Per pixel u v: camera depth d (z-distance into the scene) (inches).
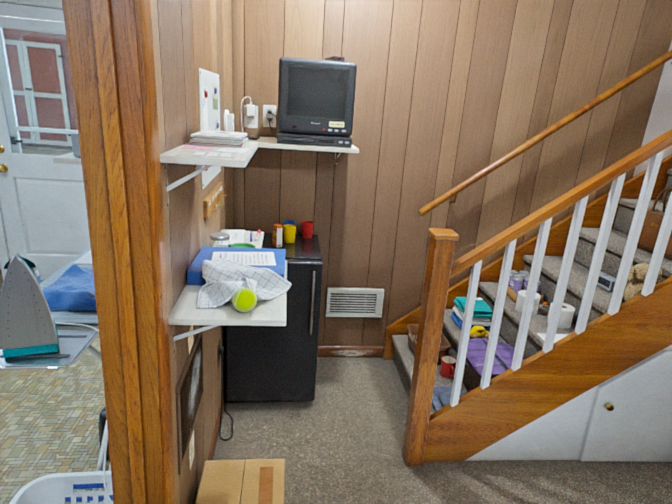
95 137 38.50
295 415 97.41
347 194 107.72
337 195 107.55
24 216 147.89
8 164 142.47
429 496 79.86
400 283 116.21
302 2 94.53
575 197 73.33
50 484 65.51
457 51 100.50
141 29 36.65
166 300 45.54
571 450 90.33
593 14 101.16
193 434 65.31
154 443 48.18
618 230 116.32
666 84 107.66
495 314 79.23
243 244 76.17
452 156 107.50
